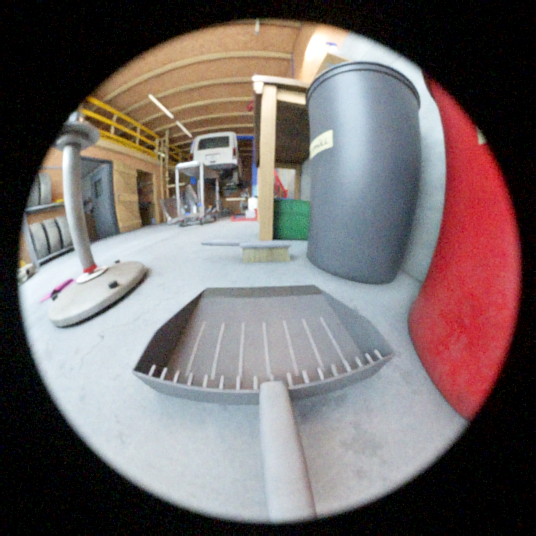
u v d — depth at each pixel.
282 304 0.227
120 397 0.056
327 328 0.175
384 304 0.221
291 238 0.716
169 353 0.119
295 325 0.184
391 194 0.193
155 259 0.433
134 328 0.146
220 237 0.777
